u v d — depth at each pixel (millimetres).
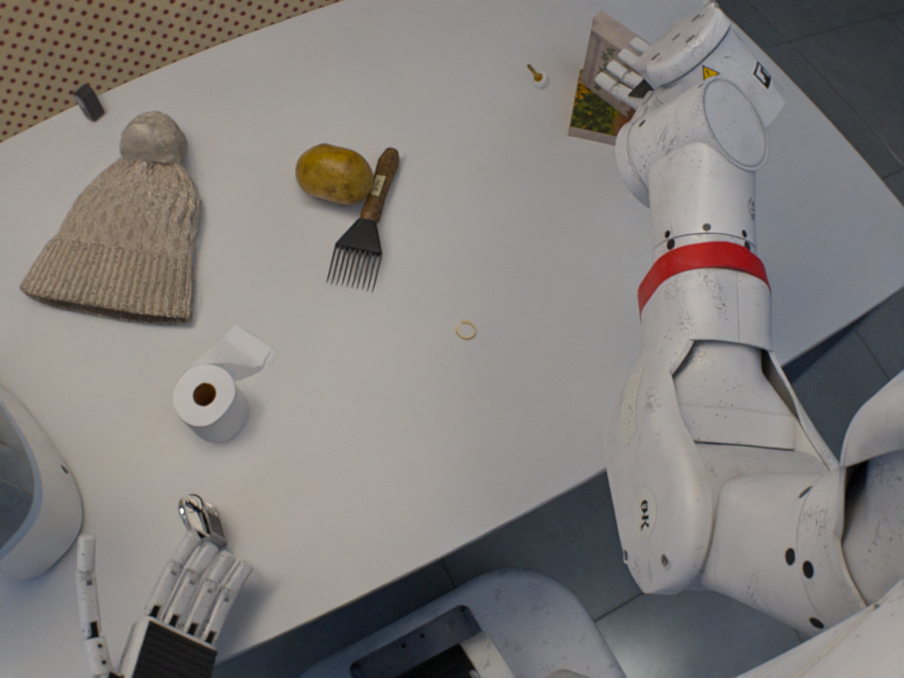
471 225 847
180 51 964
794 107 957
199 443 723
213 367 697
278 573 667
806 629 273
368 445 727
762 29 2137
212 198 862
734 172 460
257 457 718
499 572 1034
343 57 974
